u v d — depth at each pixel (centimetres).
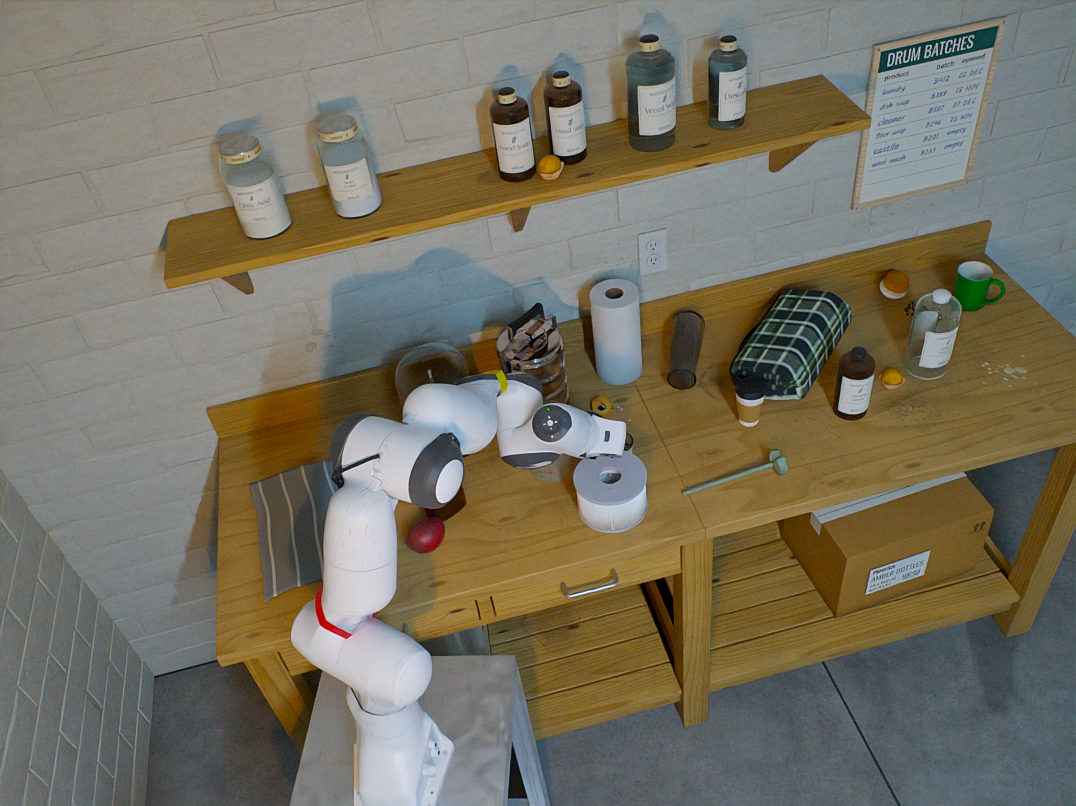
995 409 204.3
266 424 228.1
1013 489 297.6
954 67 206.3
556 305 226.5
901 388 212.3
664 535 190.7
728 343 230.4
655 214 215.6
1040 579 243.8
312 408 228.1
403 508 204.5
